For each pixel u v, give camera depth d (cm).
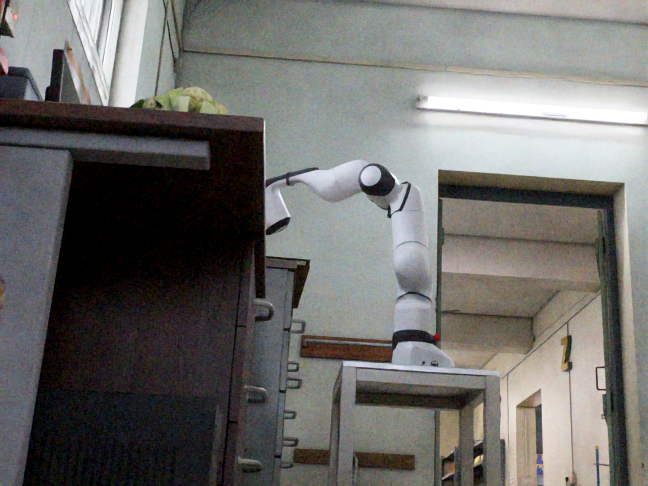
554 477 944.1
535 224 801.3
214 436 135.1
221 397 168.1
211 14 499.5
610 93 498.7
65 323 170.8
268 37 497.0
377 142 480.2
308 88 488.2
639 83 500.4
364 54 497.2
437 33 504.4
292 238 459.6
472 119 488.1
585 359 872.9
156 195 162.1
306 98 486.1
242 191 158.5
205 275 175.6
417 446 429.2
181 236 177.9
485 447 262.3
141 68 380.2
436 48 501.2
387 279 455.5
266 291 231.4
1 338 128.6
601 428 816.6
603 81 499.4
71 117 136.1
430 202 470.7
